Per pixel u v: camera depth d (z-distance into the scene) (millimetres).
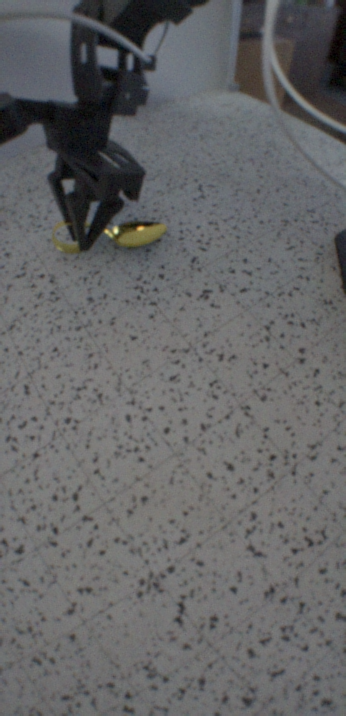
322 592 193
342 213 358
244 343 277
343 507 219
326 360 271
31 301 299
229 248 325
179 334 281
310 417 249
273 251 324
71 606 190
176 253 322
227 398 257
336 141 449
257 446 240
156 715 156
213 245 327
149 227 334
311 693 160
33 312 293
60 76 368
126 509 221
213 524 217
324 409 252
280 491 226
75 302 297
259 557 206
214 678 168
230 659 174
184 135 438
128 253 323
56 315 291
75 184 240
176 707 159
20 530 212
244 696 162
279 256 321
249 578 200
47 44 318
